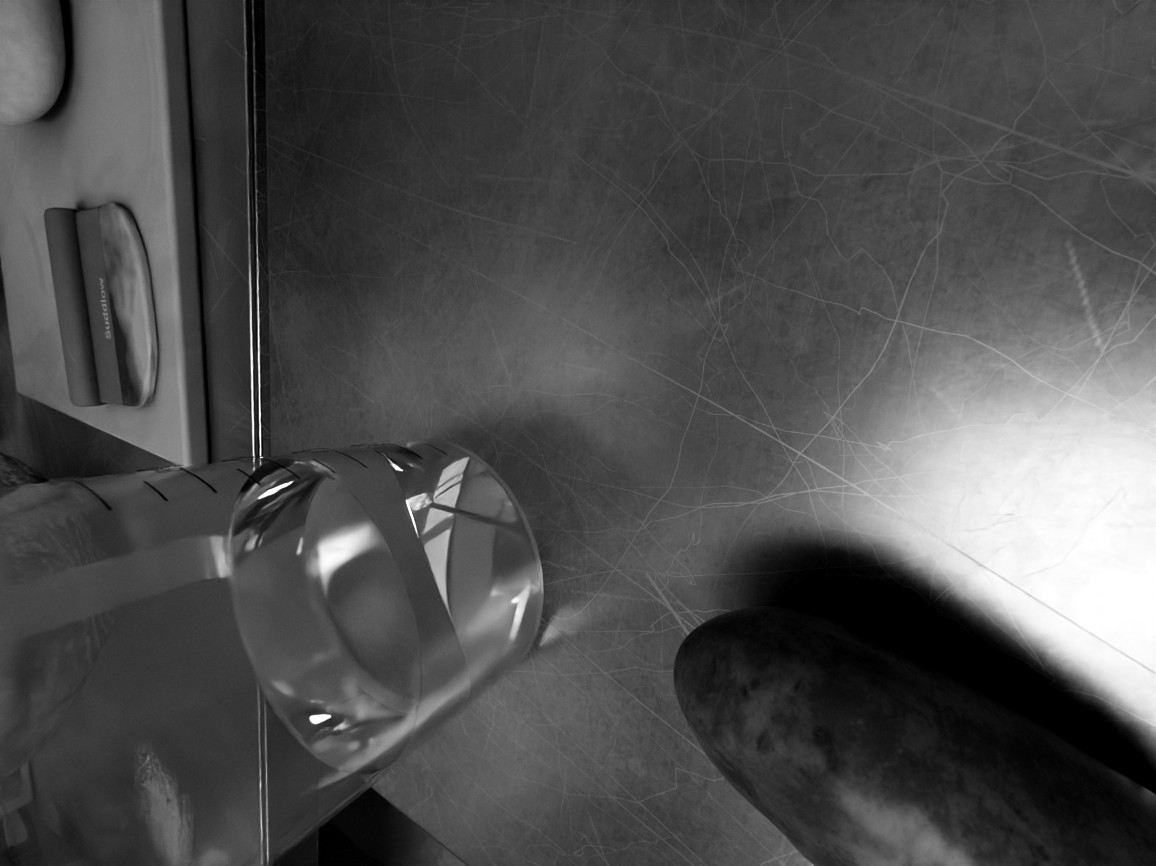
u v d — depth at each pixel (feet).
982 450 0.472
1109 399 0.426
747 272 0.553
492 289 0.723
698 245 0.576
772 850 0.619
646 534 0.651
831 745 0.390
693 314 0.588
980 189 0.450
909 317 0.487
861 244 0.499
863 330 0.507
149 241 1.218
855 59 0.483
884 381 0.503
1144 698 0.438
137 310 1.242
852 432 0.522
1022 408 0.454
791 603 0.573
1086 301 0.425
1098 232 0.417
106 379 1.365
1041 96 0.424
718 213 0.561
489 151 0.698
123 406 1.400
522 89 0.661
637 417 0.638
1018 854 0.351
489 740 0.836
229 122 1.097
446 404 0.793
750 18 0.522
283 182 0.923
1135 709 0.441
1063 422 0.442
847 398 0.521
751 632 0.462
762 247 0.543
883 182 0.484
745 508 0.585
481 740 0.846
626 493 0.658
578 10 0.611
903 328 0.490
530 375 0.709
